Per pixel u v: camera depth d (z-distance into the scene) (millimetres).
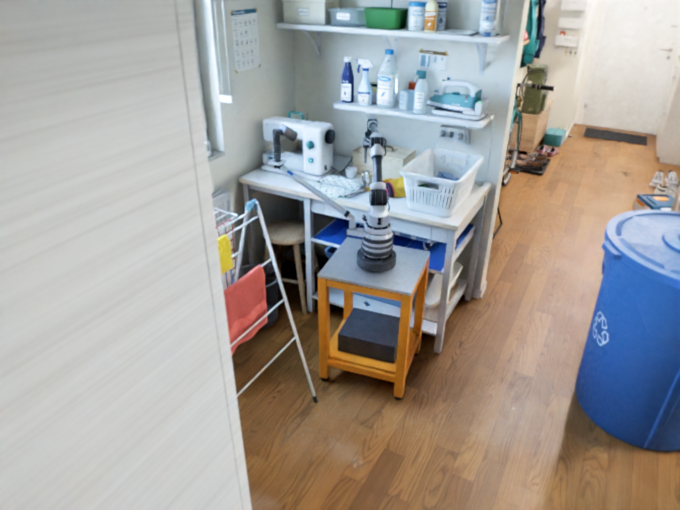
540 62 6035
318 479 2045
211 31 2453
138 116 392
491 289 3291
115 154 382
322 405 2398
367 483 2032
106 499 456
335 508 1933
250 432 2250
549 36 5872
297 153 3225
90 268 386
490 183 2820
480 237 2970
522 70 6114
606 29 6355
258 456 2138
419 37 2455
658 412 2061
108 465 449
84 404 410
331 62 2995
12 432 357
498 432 2266
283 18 2909
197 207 477
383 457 2143
